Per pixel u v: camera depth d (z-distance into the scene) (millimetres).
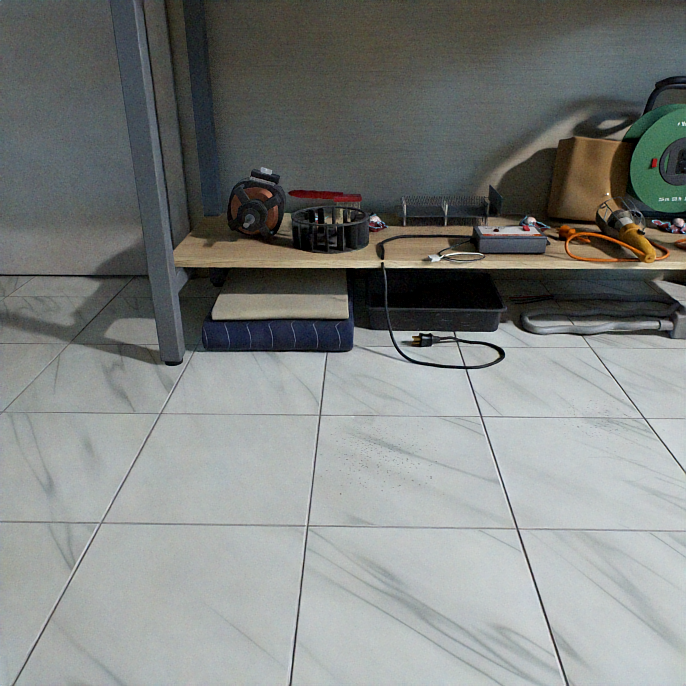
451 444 1110
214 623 768
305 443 1114
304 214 1519
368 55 1630
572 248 1459
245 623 768
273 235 1547
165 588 818
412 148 1726
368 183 1770
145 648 737
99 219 1835
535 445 1106
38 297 1763
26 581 829
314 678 701
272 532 911
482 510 952
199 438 1129
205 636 751
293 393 1274
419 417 1190
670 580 827
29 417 1195
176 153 1734
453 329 1538
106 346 1475
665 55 1613
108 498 981
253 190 1480
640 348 1458
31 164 1772
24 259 1893
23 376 1343
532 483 1010
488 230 1444
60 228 1849
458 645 739
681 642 742
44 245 1872
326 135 1717
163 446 1107
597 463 1058
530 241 1399
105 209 1822
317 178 1767
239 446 1106
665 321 1490
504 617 775
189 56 1572
